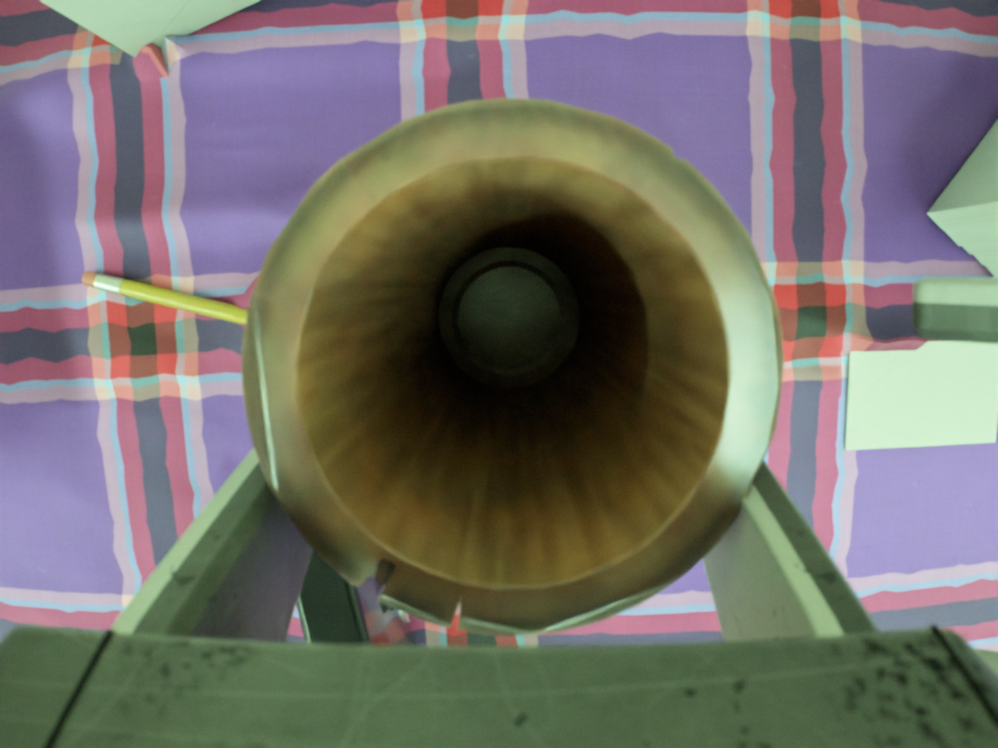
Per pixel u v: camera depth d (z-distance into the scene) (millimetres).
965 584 306
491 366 283
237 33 265
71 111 268
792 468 297
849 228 282
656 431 121
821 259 284
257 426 92
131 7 228
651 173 87
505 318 280
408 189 88
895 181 279
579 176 92
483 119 86
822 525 301
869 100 274
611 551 98
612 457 135
